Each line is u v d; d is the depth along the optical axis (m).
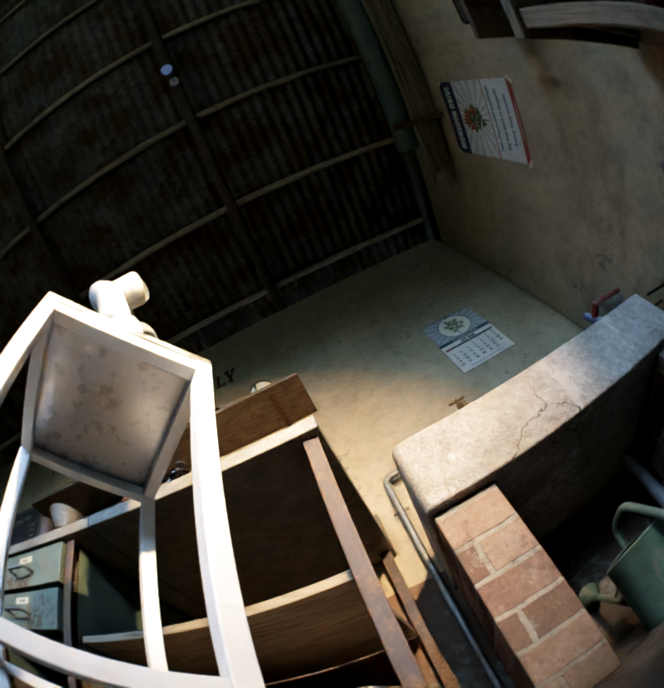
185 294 2.755
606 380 0.761
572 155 1.209
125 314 0.849
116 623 0.755
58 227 2.145
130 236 2.398
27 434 0.558
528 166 1.517
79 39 1.459
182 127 2.109
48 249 2.115
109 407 0.621
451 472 0.761
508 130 1.493
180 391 0.650
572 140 1.159
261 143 2.382
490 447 0.770
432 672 0.841
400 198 2.874
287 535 1.009
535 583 0.532
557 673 0.369
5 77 1.312
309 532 1.028
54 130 1.784
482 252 2.381
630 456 0.957
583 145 1.118
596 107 0.935
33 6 0.997
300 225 2.762
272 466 0.869
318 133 2.458
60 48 1.427
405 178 2.805
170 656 0.648
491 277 2.325
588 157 1.131
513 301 2.072
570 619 0.443
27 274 2.201
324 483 0.750
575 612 0.449
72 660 0.145
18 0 0.804
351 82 2.306
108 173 2.122
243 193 2.533
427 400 1.760
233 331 3.015
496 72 1.302
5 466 2.844
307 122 2.389
